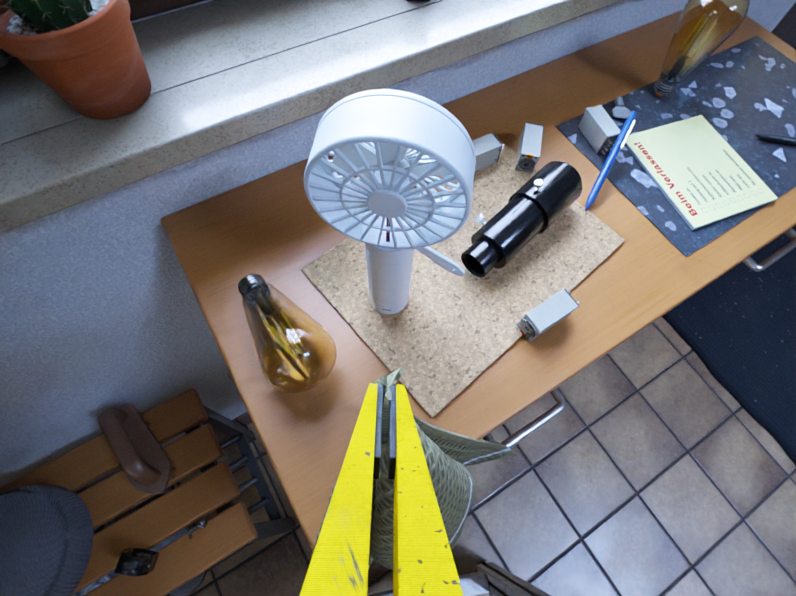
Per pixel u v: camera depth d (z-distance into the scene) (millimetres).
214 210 460
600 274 452
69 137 325
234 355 393
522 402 389
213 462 717
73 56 276
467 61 516
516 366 403
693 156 525
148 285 528
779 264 1468
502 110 550
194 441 710
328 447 363
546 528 1084
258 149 454
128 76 316
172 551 641
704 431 1212
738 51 631
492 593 884
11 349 489
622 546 1075
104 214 416
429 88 518
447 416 380
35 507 589
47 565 567
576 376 1261
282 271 433
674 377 1276
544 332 420
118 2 283
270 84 361
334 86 370
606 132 502
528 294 432
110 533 647
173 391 786
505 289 433
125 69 310
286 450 360
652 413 1226
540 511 1100
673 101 574
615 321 429
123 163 322
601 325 426
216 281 424
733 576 1059
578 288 443
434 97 535
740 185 509
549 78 582
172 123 336
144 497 671
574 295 439
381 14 410
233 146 434
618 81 588
